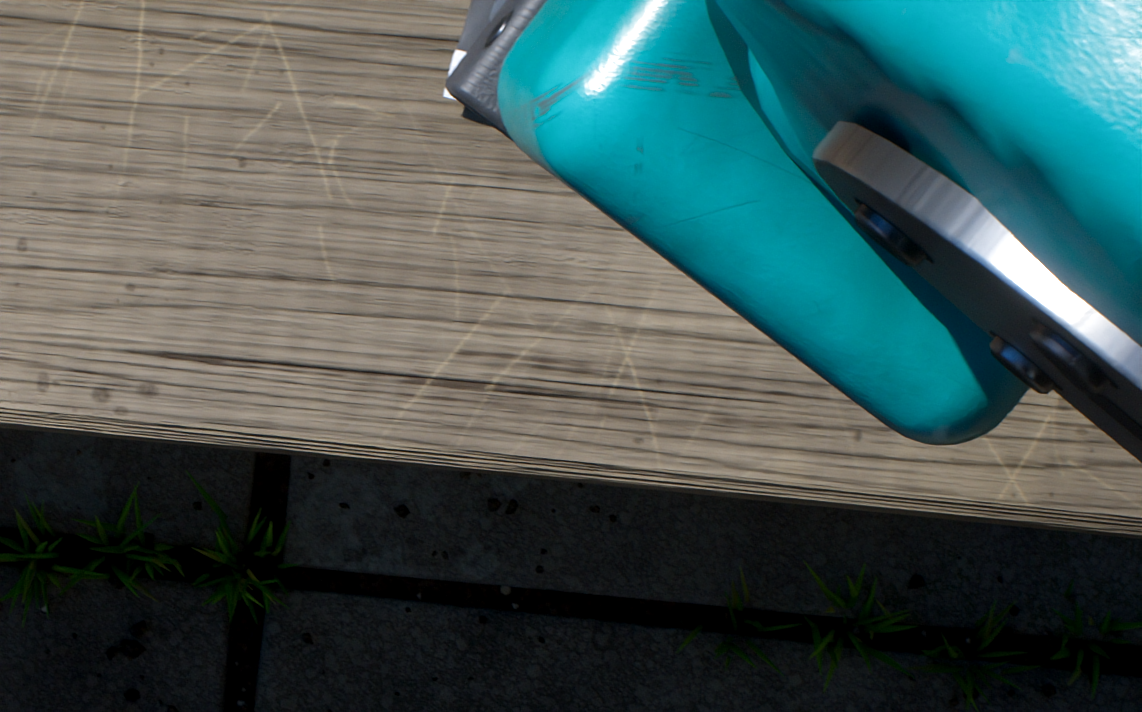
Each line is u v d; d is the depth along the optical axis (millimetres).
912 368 278
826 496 550
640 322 550
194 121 556
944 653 1319
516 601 1335
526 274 552
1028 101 157
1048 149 157
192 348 558
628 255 550
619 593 1327
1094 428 544
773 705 1322
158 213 558
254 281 556
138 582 1339
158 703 1346
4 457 1348
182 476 1341
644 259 550
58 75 558
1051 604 1309
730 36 263
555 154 275
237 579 1333
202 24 556
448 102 552
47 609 1341
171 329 558
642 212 275
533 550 1328
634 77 270
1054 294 171
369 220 554
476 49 316
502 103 294
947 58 160
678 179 272
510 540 1329
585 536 1326
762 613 1326
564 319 552
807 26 179
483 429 554
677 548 1323
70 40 558
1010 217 170
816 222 274
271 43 555
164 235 558
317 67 554
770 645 1322
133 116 557
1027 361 208
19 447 1347
